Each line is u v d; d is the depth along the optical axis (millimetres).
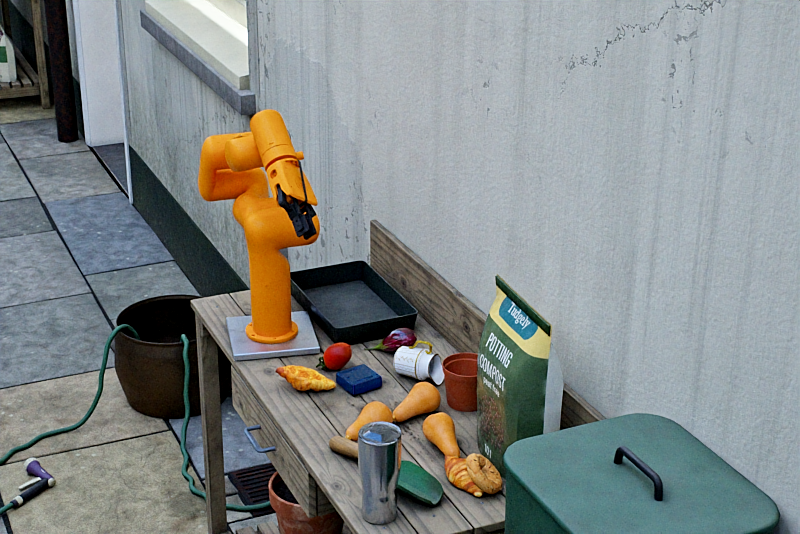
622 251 2481
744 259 2150
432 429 2752
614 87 2415
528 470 2229
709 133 2180
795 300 2051
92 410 4483
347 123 3654
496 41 2795
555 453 2278
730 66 2102
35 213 6270
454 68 2996
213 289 5260
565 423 2741
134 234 6042
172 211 5675
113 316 5284
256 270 3111
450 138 3075
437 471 2698
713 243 2219
